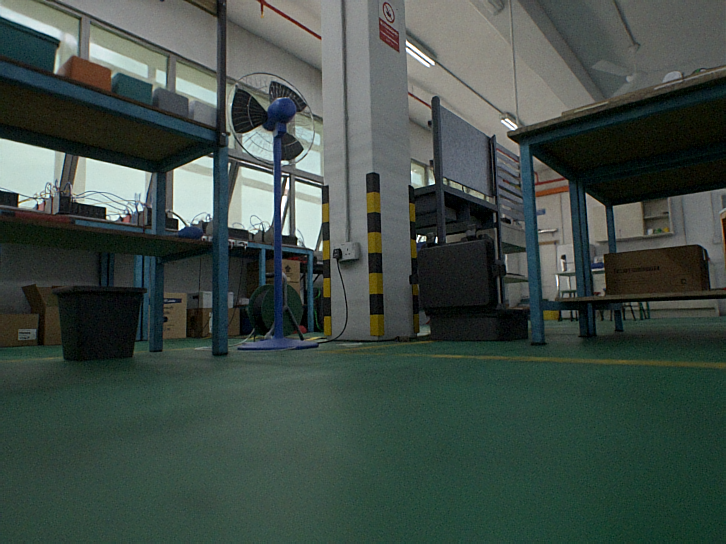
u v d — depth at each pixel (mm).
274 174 1980
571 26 5065
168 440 441
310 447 403
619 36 5272
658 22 5035
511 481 307
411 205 2543
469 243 2066
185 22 4413
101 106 1369
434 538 231
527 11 4381
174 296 3734
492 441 407
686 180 2419
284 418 527
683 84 1415
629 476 311
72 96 1310
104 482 327
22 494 308
